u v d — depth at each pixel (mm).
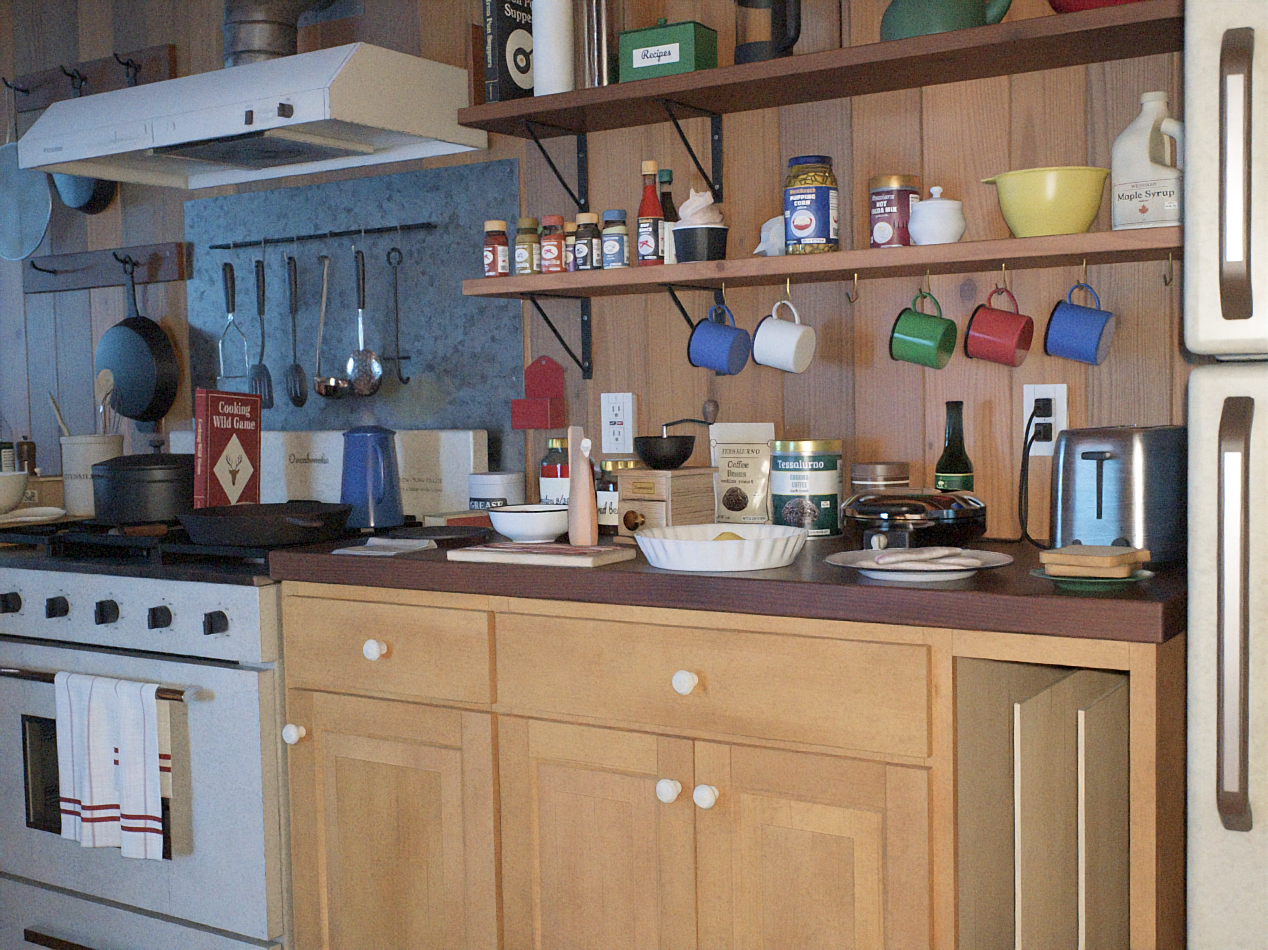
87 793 2673
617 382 2887
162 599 2651
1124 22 2098
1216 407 1488
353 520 2912
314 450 3226
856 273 2442
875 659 1932
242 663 2599
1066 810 2062
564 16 2732
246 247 3413
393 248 3082
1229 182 1382
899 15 2308
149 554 2856
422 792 2379
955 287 2503
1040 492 2446
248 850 2567
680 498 2462
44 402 3866
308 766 2515
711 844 2087
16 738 2912
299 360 3344
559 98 2633
